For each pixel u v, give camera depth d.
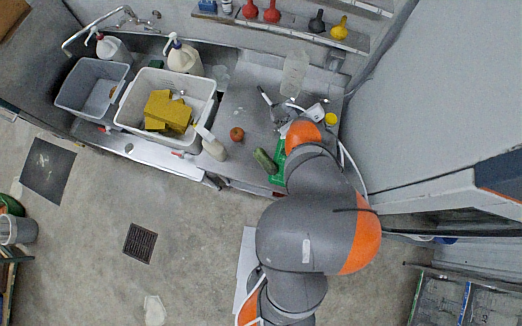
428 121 0.429
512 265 0.873
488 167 0.242
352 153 0.925
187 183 1.865
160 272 1.645
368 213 0.345
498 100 0.237
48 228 1.696
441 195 0.345
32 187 1.806
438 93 0.405
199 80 1.063
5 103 0.753
